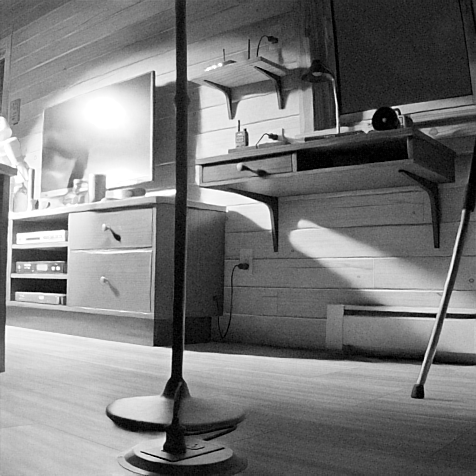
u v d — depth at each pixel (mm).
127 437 1033
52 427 1092
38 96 4040
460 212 1911
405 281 2074
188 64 2983
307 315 2405
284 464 859
